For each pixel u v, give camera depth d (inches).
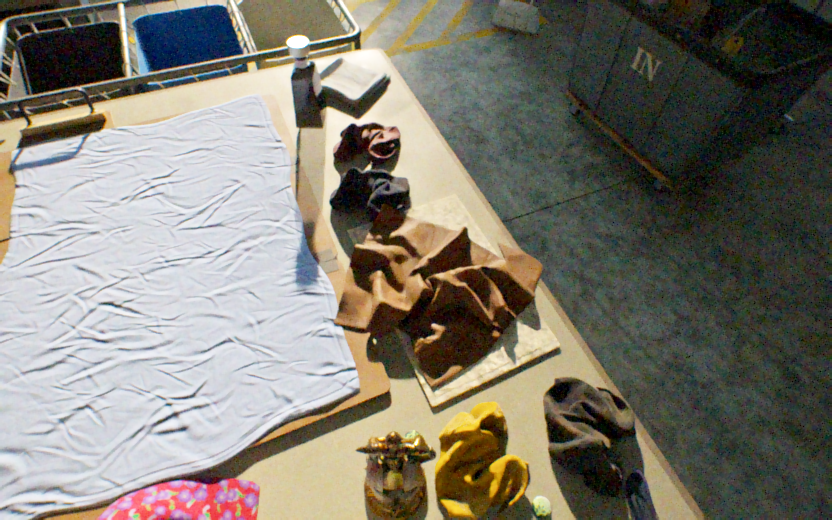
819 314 68.86
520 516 22.46
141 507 20.73
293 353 26.73
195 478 23.05
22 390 25.06
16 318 27.58
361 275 30.16
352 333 27.62
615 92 79.80
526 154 88.05
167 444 23.63
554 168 85.97
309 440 24.27
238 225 32.24
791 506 53.45
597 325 66.73
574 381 26.01
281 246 31.25
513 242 32.52
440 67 104.59
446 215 33.59
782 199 82.85
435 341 26.71
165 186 34.25
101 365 26.01
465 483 22.77
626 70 75.83
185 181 34.61
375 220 32.50
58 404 24.68
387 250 30.45
